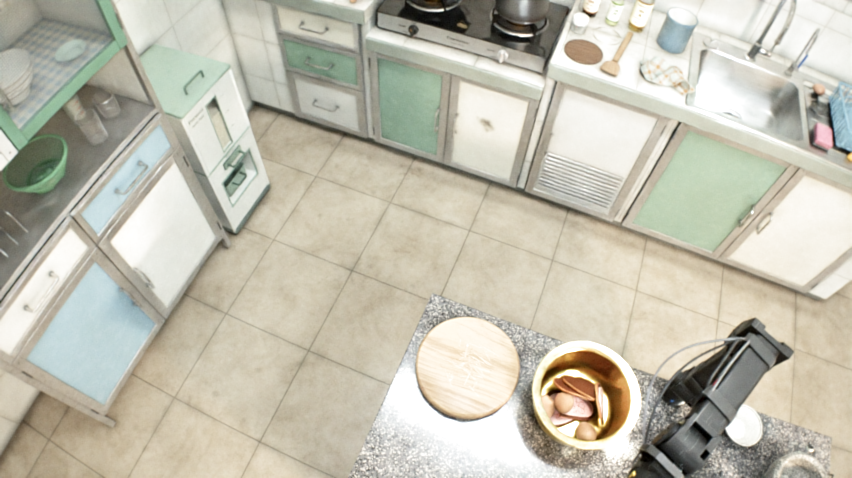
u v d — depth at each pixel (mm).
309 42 2187
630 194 2220
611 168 2127
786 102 1916
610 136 1995
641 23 1906
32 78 1161
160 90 1747
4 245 1259
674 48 1870
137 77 1453
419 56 2002
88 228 1420
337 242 2331
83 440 1797
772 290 2299
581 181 2246
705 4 1938
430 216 2429
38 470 1715
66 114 1527
